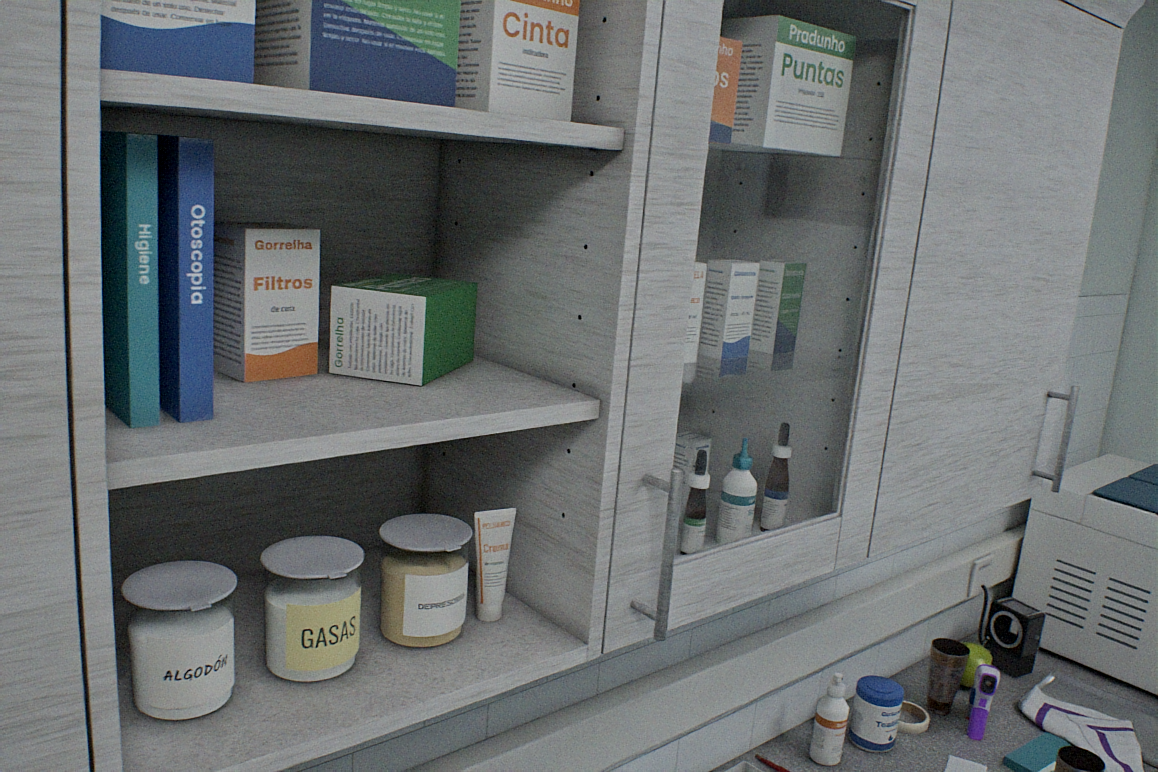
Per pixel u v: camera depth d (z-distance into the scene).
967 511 1.354
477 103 0.756
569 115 0.808
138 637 0.706
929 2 1.023
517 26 0.750
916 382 1.179
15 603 0.551
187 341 0.666
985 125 1.155
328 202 0.945
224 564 0.956
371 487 1.050
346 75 0.661
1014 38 1.158
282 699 0.759
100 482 0.570
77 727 0.590
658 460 0.897
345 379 0.841
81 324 0.544
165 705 0.706
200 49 0.610
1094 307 2.323
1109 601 2.054
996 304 1.274
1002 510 2.219
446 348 0.884
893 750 1.759
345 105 0.632
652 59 0.783
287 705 0.752
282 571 0.762
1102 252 2.305
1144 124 2.321
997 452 1.376
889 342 1.118
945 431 1.257
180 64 0.604
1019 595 2.213
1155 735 1.852
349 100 0.633
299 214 0.928
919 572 1.965
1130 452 2.517
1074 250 1.403
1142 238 2.451
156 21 0.589
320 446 0.675
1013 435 1.400
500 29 0.739
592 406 0.842
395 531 0.862
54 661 0.573
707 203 1.302
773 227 1.242
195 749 0.684
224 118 0.836
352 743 0.736
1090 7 1.274
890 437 1.167
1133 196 2.366
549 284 0.890
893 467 1.188
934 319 1.174
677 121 0.817
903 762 1.723
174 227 0.652
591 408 0.842
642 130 0.793
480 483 1.005
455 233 1.003
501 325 0.954
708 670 1.511
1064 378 2.292
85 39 0.512
